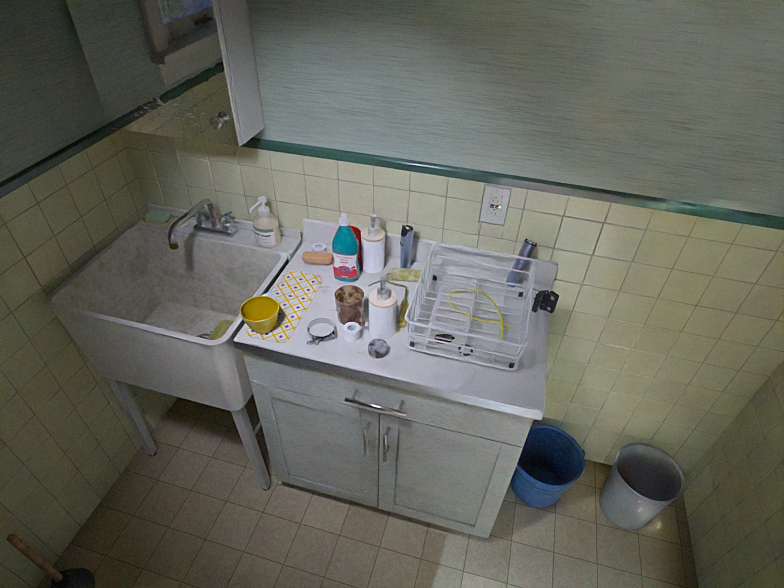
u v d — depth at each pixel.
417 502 1.679
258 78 1.360
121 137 1.603
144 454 2.007
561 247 1.438
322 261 1.539
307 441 1.610
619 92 1.143
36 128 1.318
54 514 1.637
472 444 1.362
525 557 1.742
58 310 1.402
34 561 1.426
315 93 1.345
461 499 1.587
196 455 2.012
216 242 1.648
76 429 1.663
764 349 1.472
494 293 1.480
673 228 1.309
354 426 1.476
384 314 1.260
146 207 1.785
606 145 1.227
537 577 1.692
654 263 1.390
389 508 1.746
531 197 1.363
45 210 1.386
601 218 1.347
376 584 1.664
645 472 1.862
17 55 1.227
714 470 1.736
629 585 1.676
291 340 1.315
